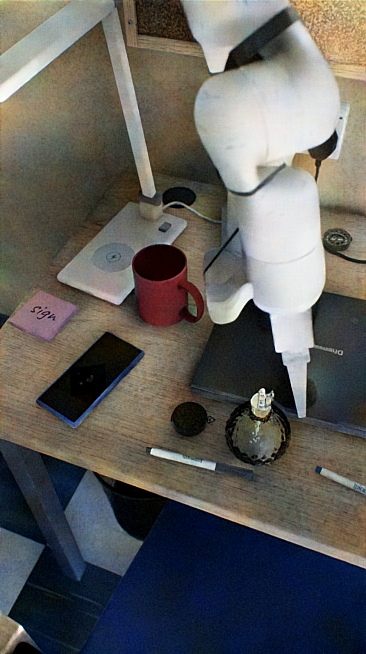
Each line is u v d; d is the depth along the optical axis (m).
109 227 1.051
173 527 1.020
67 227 1.430
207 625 0.916
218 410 0.815
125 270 0.977
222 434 0.790
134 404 0.826
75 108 1.171
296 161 1.074
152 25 0.979
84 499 1.541
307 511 0.717
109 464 0.767
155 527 1.021
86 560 1.438
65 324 0.926
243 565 0.974
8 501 1.544
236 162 0.431
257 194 0.456
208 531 1.013
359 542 0.691
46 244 1.506
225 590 0.949
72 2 0.724
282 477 0.747
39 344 0.903
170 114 1.101
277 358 0.839
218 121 0.418
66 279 0.971
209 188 1.146
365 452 0.766
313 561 0.975
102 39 1.044
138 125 0.901
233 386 0.810
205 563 0.978
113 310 0.944
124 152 1.204
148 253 0.902
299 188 0.478
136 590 0.954
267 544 0.995
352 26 0.868
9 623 0.579
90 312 0.943
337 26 0.876
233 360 0.839
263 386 0.808
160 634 0.910
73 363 0.864
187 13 0.437
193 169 1.171
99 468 0.772
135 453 0.776
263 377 0.818
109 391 0.835
